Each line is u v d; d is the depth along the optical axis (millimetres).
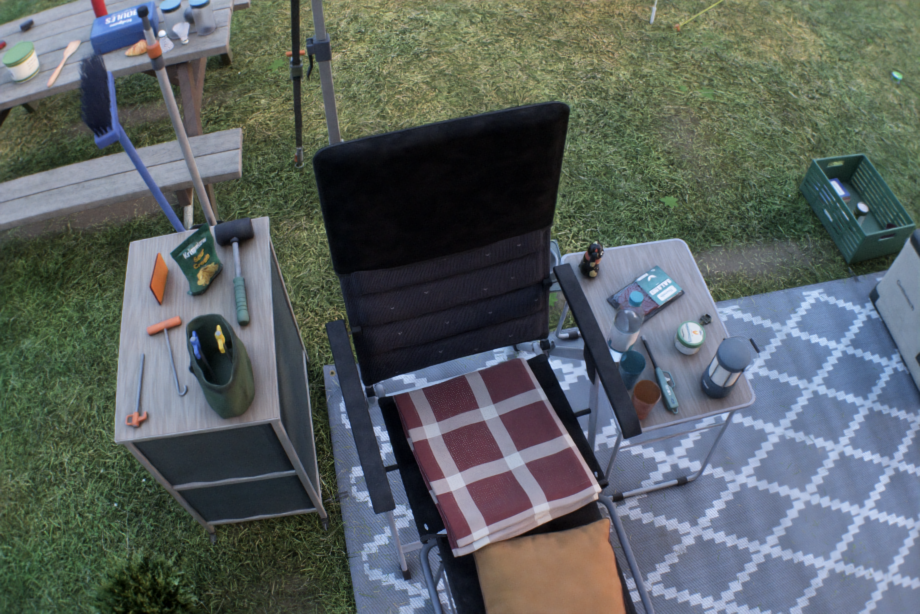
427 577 1645
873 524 2109
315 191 2927
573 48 3570
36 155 3097
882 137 3289
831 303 2649
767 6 4014
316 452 2265
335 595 1996
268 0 3844
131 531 2066
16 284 2607
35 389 2346
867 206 2973
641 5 3882
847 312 2627
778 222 2899
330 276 2665
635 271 2078
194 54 2339
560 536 1629
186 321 1662
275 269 1968
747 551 2078
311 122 3183
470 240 1644
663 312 1996
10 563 1948
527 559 1572
